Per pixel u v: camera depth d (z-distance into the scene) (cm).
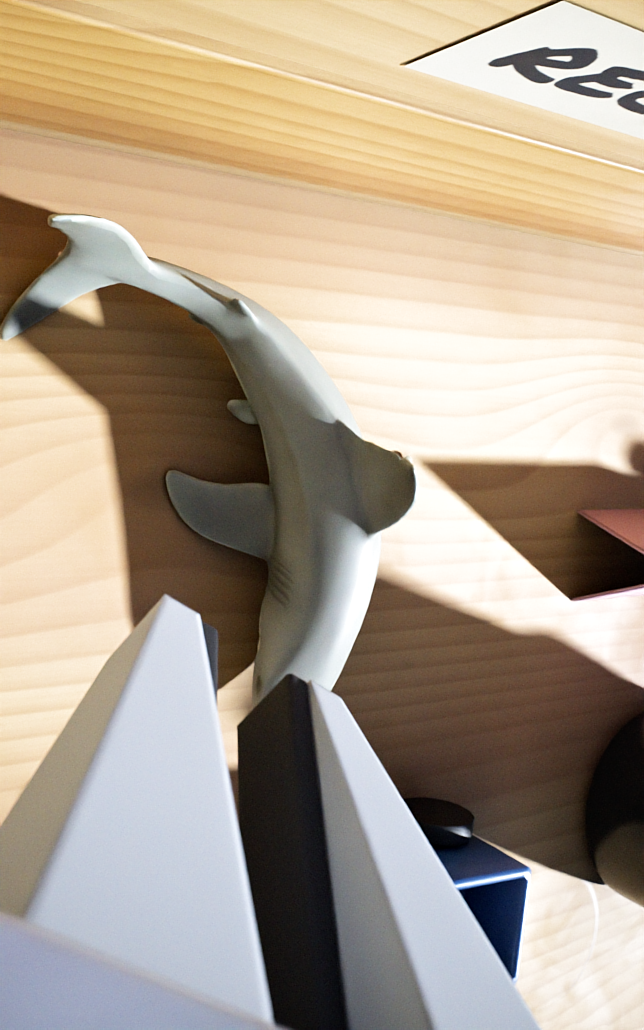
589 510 42.8
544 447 41.2
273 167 30.4
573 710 43.4
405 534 37.4
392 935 5.4
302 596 31.4
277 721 7.4
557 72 20.7
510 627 40.8
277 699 7.6
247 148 28.3
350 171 30.4
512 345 39.7
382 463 30.1
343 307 35.0
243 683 33.9
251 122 25.7
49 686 30.1
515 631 41.0
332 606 31.4
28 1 18.8
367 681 36.9
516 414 40.1
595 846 43.2
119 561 31.0
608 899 45.7
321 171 30.6
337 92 22.9
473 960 5.7
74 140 28.9
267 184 33.0
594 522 41.7
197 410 32.2
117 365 30.5
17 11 19.0
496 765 41.0
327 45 19.9
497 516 40.0
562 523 42.1
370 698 37.0
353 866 6.0
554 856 43.4
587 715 43.9
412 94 22.7
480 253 38.4
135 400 30.9
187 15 18.8
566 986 44.5
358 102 23.5
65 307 29.5
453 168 29.3
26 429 29.1
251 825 6.8
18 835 5.1
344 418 31.2
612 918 46.0
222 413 32.7
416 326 36.9
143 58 21.3
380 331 36.0
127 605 31.3
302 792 6.6
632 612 45.1
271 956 5.8
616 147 26.2
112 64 21.8
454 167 29.2
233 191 32.3
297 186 33.3
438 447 38.0
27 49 21.1
